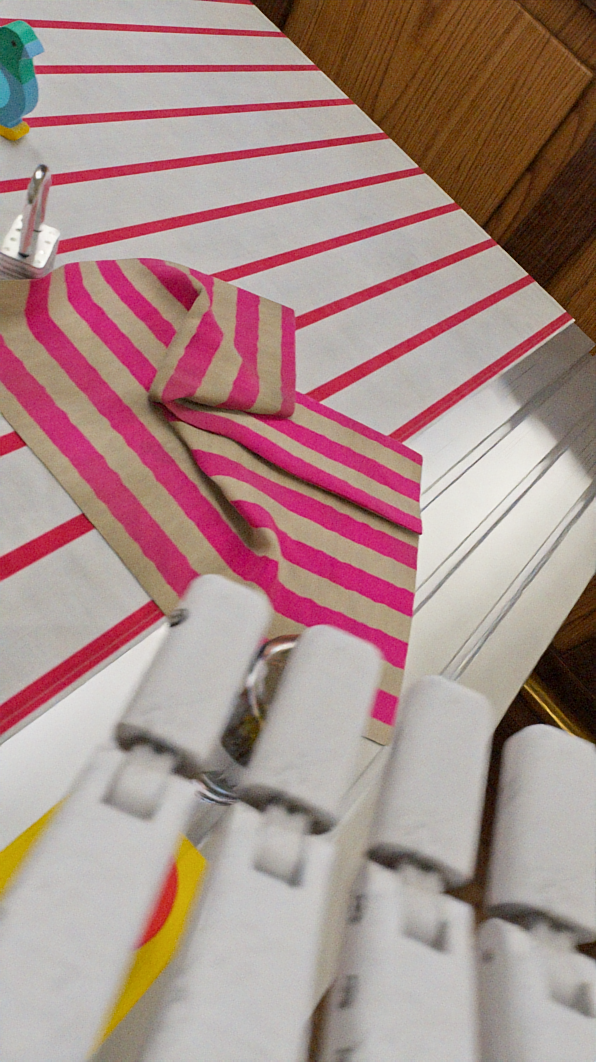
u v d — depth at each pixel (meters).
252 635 0.104
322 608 0.405
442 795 0.096
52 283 0.417
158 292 0.479
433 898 0.089
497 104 0.963
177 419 0.419
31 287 0.399
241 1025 0.067
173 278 0.474
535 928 0.091
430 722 0.103
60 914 0.068
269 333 0.514
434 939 0.086
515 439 0.594
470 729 0.104
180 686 0.095
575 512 0.598
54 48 0.586
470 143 1.009
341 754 0.096
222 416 0.433
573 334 0.754
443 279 0.683
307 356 0.522
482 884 1.196
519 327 0.703
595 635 1.287
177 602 0.363
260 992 0.070
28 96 0.471
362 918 0.084
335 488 0.449
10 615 0.321
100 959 0.067
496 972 0.087
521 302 0.735
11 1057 0.058
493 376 0.629
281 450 0.444
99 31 0.634
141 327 0.457
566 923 0.092
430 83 1.005
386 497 0.476
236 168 0.617
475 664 0.438
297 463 0.445
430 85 1.006
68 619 0.333
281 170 0.651
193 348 0.443
